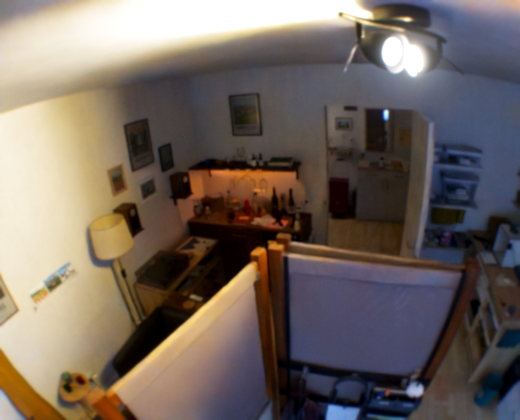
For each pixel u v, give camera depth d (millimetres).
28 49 393
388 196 4606
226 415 935
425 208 1974
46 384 1622
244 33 823
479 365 1764
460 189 2375
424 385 946
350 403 1144
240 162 3343
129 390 531
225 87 3105
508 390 1458
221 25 666
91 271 2185
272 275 987
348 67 2573
